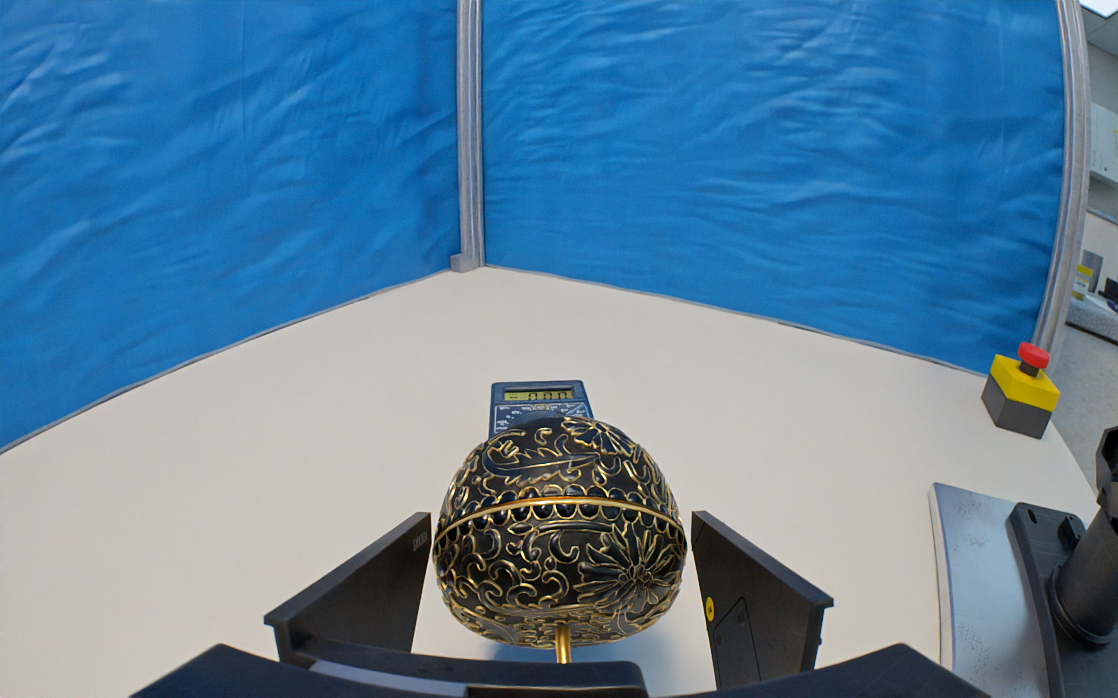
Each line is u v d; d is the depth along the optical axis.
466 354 0.452
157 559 0.183
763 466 0.284
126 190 0.313
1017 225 0.314
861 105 0.389
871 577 0.185
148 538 0.195
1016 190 0.302
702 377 0.406
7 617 0.095
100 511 0.202
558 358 0.444
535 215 0.704
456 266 0.748
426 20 0.570
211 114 0.370
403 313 0.566
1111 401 0.362
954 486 0.235
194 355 0.429
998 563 0.151
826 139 0.434
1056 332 0.291
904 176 0.392
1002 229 0.329
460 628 0.179
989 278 0.357
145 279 0.358
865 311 0.470
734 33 0.440
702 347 0.470
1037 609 0.112
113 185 0.298
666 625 0.179
